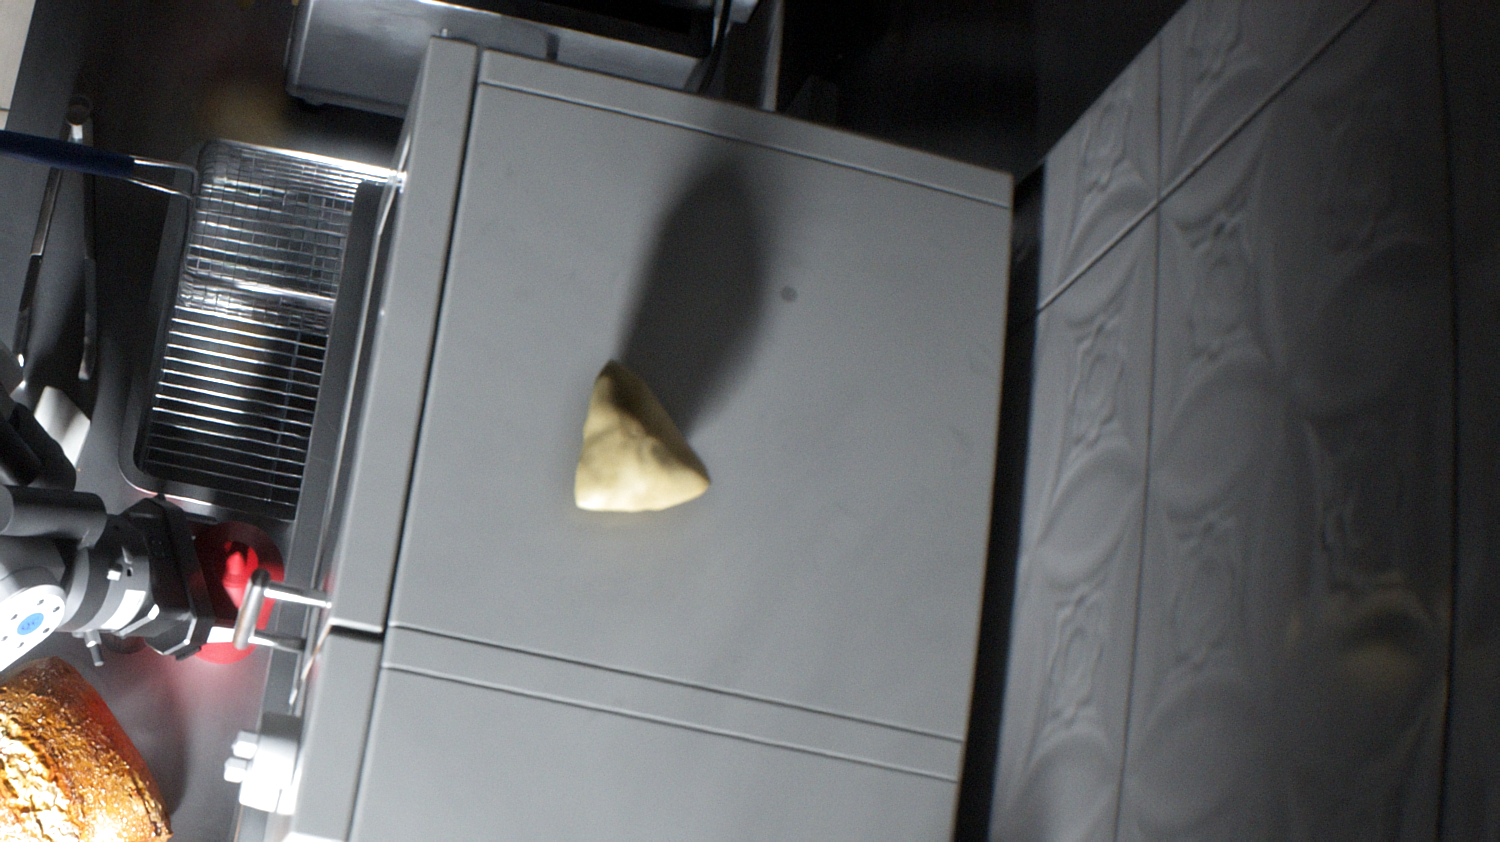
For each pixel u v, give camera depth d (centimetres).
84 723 183.6
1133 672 99.2
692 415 118.6
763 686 115.5
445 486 117.7
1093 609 105.7
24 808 180.7
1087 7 116.1
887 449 118.2
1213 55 98.6
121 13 205.8
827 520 117.4
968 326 119.7
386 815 114.2
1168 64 104.7
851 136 122.0
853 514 117.5
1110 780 99.6
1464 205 71.5
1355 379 79.9
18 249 200.9
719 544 117.1
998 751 115.9
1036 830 108.0
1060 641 109.6
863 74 166.7
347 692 115.7
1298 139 87.7
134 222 201.4
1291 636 82.8
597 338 119.4
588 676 115.6
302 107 203.8
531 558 116.9
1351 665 77.0
